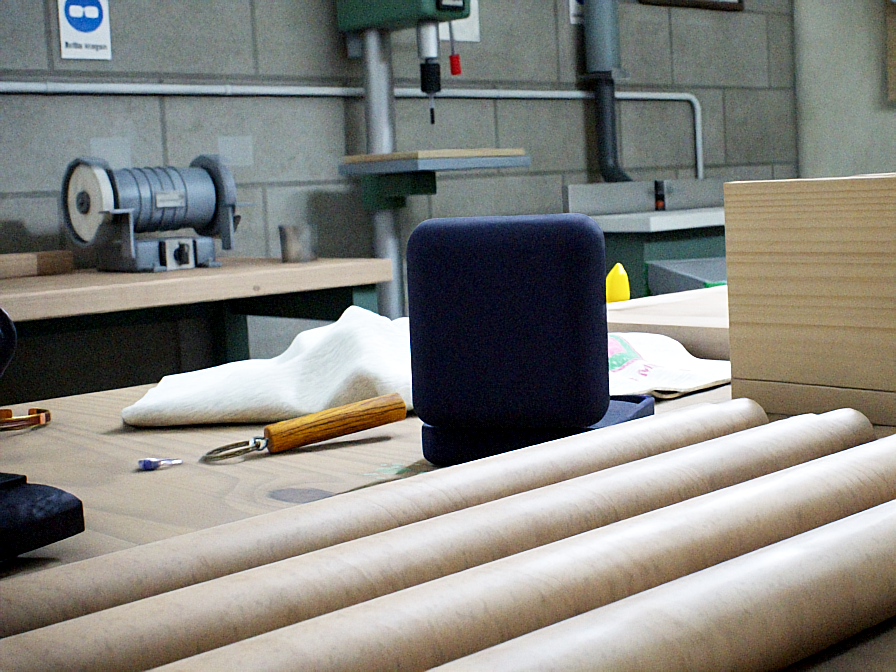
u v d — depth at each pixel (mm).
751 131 4627
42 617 385
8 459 753
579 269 641
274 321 3319
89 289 2347
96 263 2998
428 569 420
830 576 386
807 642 375
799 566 382
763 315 785
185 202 2802
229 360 3129
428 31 3216
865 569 396
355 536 467
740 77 4580
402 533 427
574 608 387
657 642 335
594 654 322
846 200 740
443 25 3671
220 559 430
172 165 3122
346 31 3404
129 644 350
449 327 657
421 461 696
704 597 355
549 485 487
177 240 2758
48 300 2296
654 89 4278
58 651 339
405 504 487
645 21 4243
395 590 409
